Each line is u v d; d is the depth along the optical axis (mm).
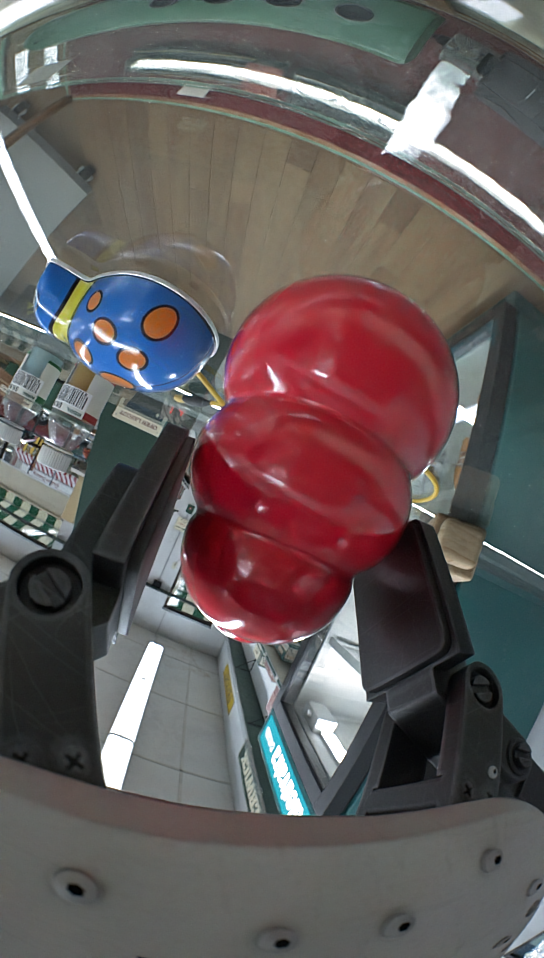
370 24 51
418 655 66
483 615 708
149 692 3504
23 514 6426
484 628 706
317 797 653
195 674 4540
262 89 335
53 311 129
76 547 52
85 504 1765
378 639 81
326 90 315
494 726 50
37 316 132
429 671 63
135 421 1853
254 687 3188
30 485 5302
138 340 121
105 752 2129
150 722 2938
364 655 84
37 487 5325
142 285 116
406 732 65
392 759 60
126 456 1829
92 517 58
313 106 355
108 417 1827
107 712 2758
